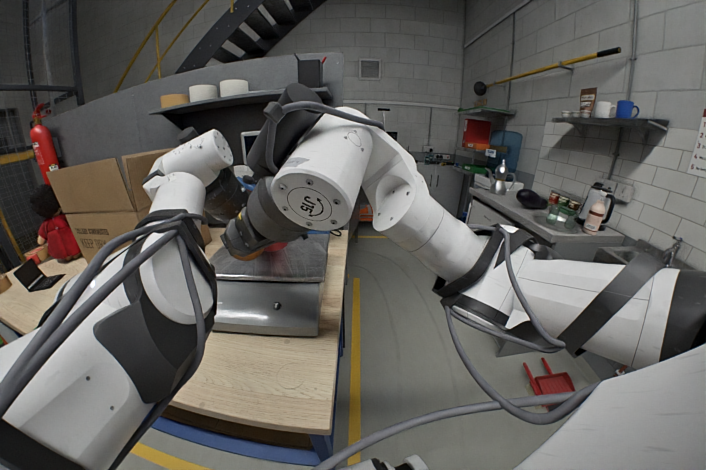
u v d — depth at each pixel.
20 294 0.395
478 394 0.966
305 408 0.300
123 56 2.377
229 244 0.280
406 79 2.665
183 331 0.123
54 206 0.530
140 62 2.456
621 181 0.807
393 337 1.380
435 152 3.076
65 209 0.460
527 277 0.205
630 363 0.097
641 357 0.088
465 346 1.273
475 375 0.132
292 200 0.161
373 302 1.703
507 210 1.133
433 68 2.578
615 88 0.746
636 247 0.716
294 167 0.139
